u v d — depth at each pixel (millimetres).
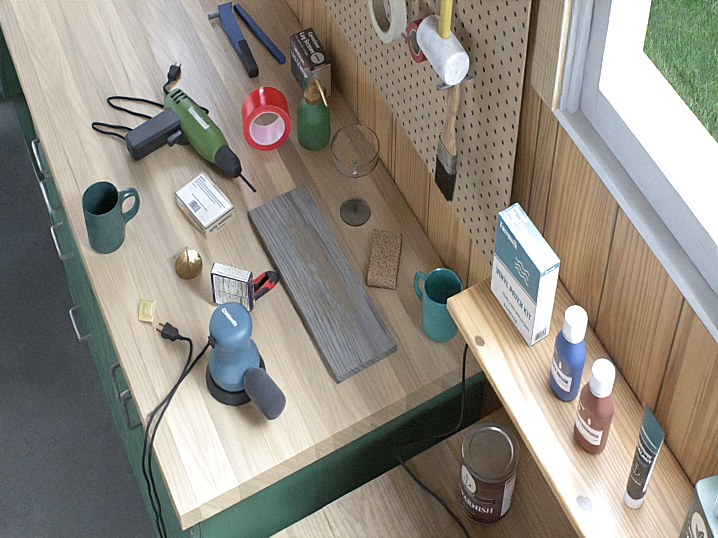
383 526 2180
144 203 2548
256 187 2576
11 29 2881
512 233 1834
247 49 2798
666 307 1694
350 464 2342
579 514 1728
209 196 2518
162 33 2867
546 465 1776
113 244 2450
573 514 1729
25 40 2856
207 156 2581
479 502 2139
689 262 1653
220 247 2478
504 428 2149
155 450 2196
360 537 2166
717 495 1574
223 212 2492
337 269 2422
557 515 2193
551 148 1886
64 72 2788
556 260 1802
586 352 1896
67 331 3511
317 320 2348
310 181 2587
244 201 2552
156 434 2215
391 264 2416
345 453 2309
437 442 2467
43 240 3714
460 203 2224
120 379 2678
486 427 2151
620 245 1768
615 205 1749
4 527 3131
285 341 2341
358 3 2419
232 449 2199
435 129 2235
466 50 2014
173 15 2906
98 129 2669
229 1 2937
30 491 3197
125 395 2393
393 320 2373
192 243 2484
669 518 1723
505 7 1839
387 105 2502
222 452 2195
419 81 2241
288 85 2761
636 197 1723
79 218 2523
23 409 3350
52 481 3216
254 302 2374
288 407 2253
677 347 1695
